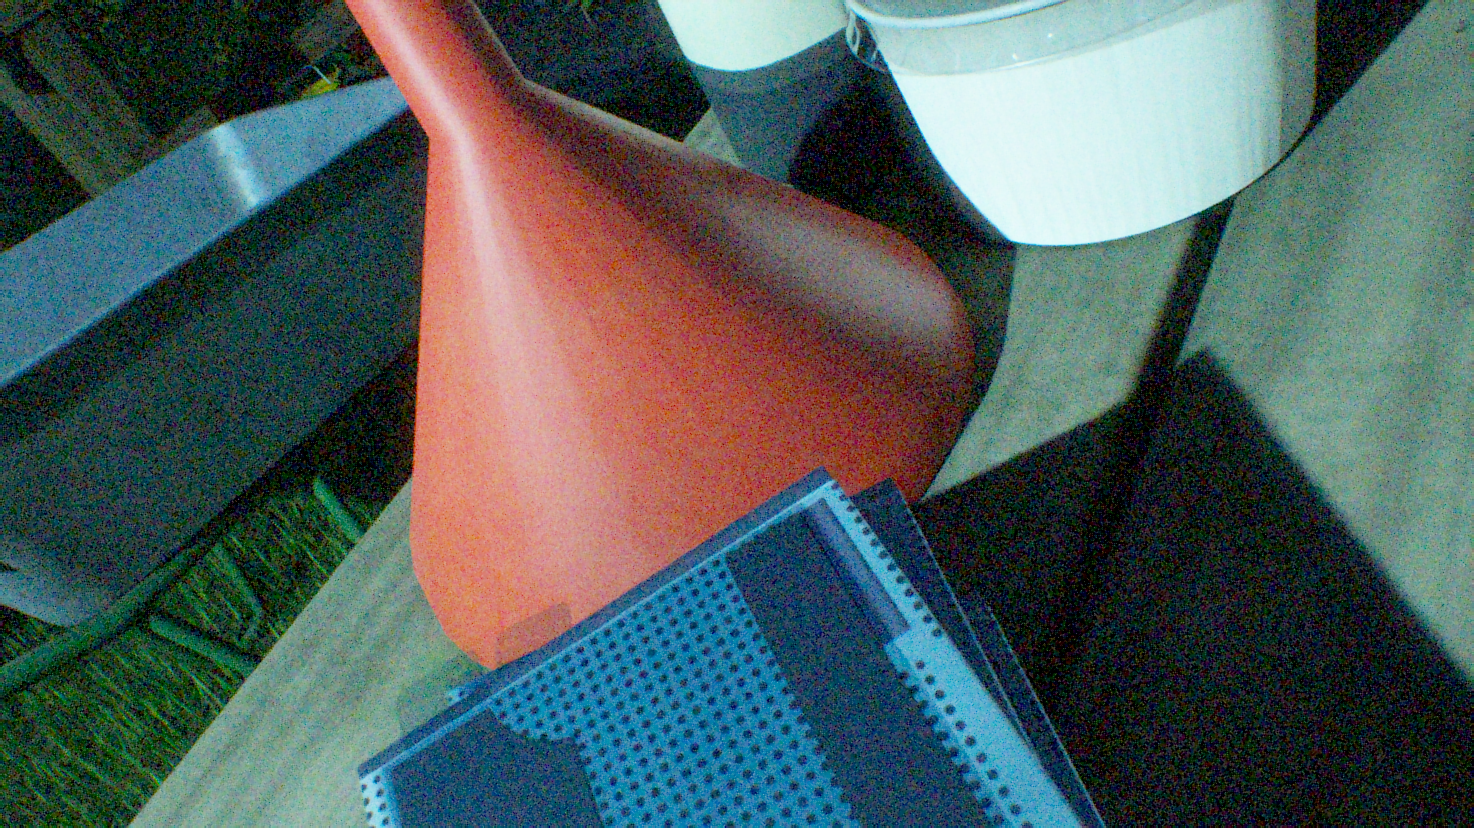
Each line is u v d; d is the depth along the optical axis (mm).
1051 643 152
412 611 216
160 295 992
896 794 99
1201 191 192
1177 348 190
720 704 111
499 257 170
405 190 1207
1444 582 130
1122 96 178
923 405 178
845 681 107
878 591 112
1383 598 132
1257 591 139
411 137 1194
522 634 181
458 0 162
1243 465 154
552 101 175
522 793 114
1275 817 120
